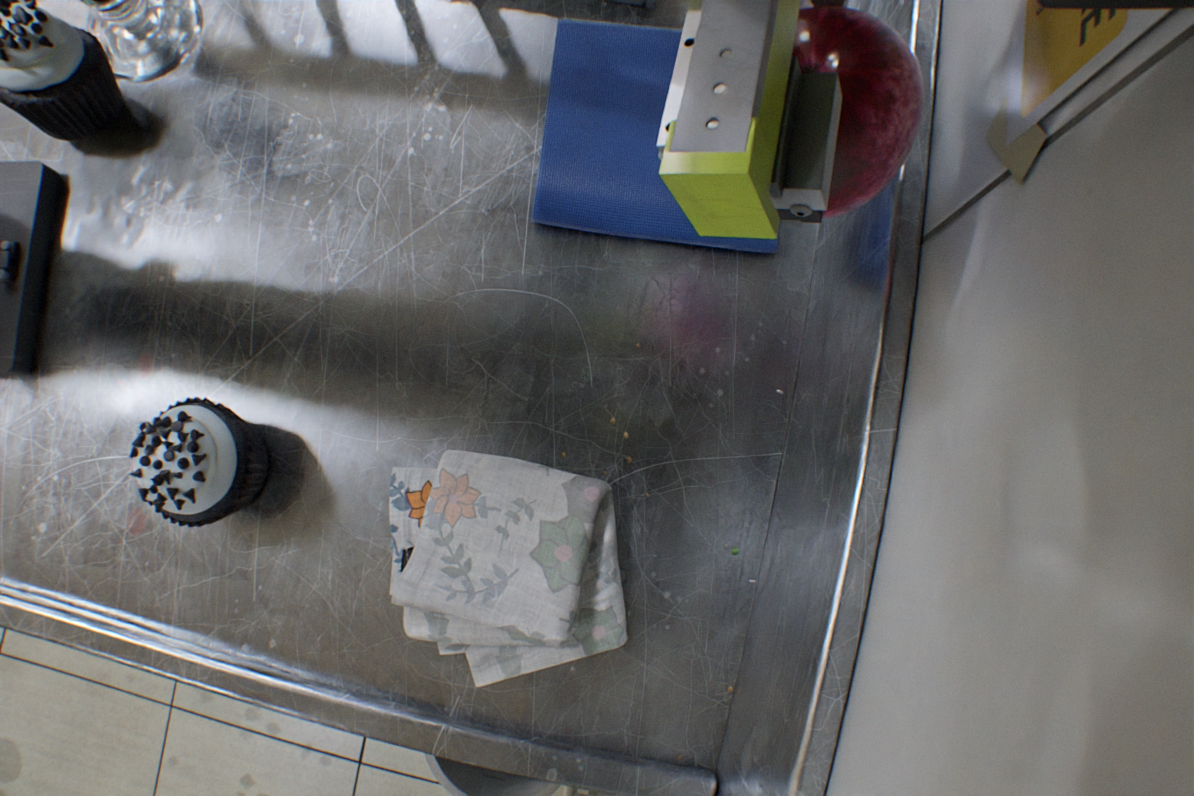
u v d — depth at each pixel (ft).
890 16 1.090
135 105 1.353
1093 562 0.482
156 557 1.249
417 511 1.226
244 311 1.306
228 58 1.370
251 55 1.371
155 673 1.171
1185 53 0.476
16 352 1.242
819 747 0.854
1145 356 0.468
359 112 1.358
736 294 1.326
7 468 1.262
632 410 1.297
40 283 1.296
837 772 0.839
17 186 1.276
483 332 1.309
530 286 1.320
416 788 3.933
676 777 1.169
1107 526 0.476
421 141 1.352
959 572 0.677
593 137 1.329
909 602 0.770
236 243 1.322
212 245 1.321
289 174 1.340
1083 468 0.517
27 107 1.173
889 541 0.864
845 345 1.052
